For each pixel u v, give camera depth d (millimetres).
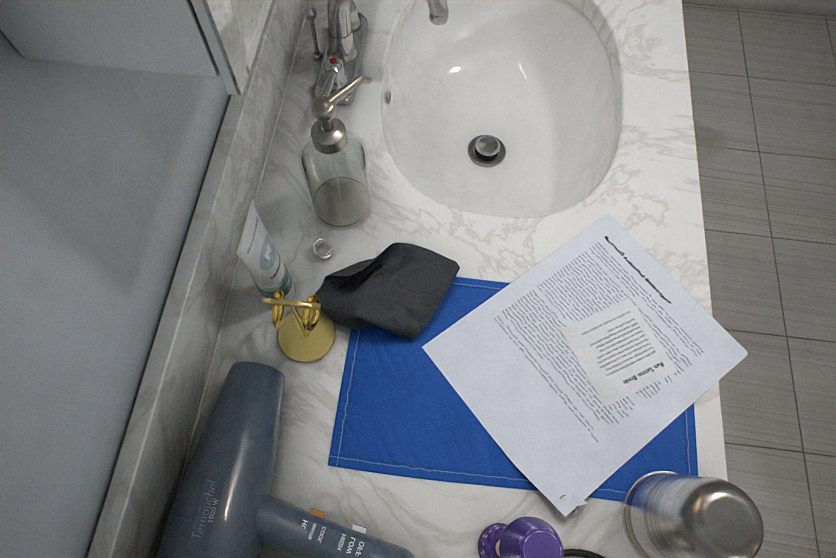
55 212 356
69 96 356
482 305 620
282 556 522
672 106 734
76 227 378
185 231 545
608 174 692
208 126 569
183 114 512
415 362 595
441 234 656
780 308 1555
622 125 722
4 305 322
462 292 627
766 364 1492
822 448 1407
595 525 535
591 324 612
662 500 479
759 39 1950
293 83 743
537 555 374
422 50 904
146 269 479
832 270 1603
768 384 1471
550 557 373
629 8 803
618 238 656
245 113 607
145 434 467
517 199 859
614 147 732
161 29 279
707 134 1786
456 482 548
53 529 391
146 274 480
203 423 569
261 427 510
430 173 872
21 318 336
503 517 537
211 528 451
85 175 381
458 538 529
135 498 459
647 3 808
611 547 527
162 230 499
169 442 512
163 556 450
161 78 466
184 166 527
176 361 508
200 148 556
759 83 1872
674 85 748
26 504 360
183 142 519
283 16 696
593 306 621
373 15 793
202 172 568
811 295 1571
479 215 667
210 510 458
